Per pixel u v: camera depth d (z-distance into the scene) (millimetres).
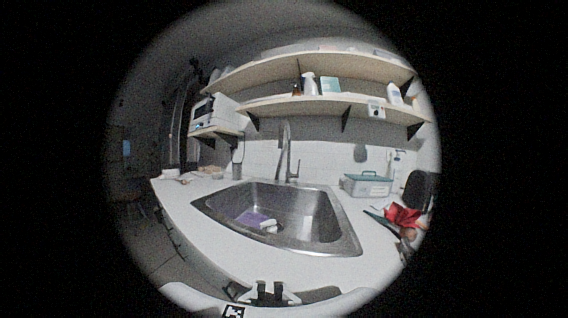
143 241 416
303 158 634
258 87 722
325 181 590
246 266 114
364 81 414
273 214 551
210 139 867
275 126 688
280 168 696
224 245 153
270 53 652
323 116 564
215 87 678
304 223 458
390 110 263
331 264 106
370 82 395
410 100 249
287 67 495
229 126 670
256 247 161
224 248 146
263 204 623
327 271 94
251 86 728
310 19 369
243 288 168
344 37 369
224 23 406
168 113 1062
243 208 557
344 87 486
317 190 506
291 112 582
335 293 52
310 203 518
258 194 636
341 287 58
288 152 592
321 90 482
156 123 2641
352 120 494
